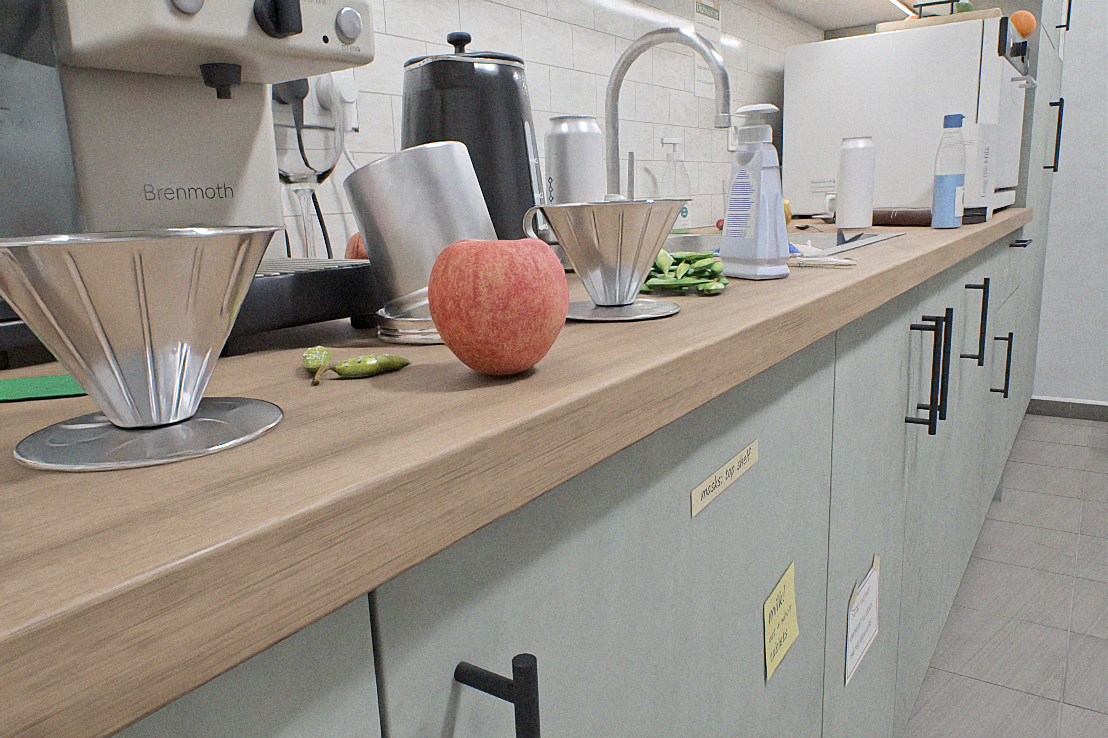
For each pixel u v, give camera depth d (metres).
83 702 0.188
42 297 0.271
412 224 0.484
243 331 0.479
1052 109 2.870
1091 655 1.695
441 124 0.740
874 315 0.897
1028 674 1.639
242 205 0.614
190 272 0.282
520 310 0.372
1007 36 1.796
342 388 0.389
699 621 0.551
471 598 0.339
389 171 0.481
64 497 0.254
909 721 1.511
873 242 1.186
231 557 0.218
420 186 0.483
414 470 0.275
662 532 0.490
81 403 0.380
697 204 1.879
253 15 0.473
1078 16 3.083
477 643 0.346
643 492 0.464
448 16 1.141
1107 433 3.139
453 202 0.491
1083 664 1.665
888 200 1.995
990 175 1.732
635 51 1.312
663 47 1.675
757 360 0.543
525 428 0.326
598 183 0.902
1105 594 1.939
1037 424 3.289
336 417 0.337
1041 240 2.992
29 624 0.178
